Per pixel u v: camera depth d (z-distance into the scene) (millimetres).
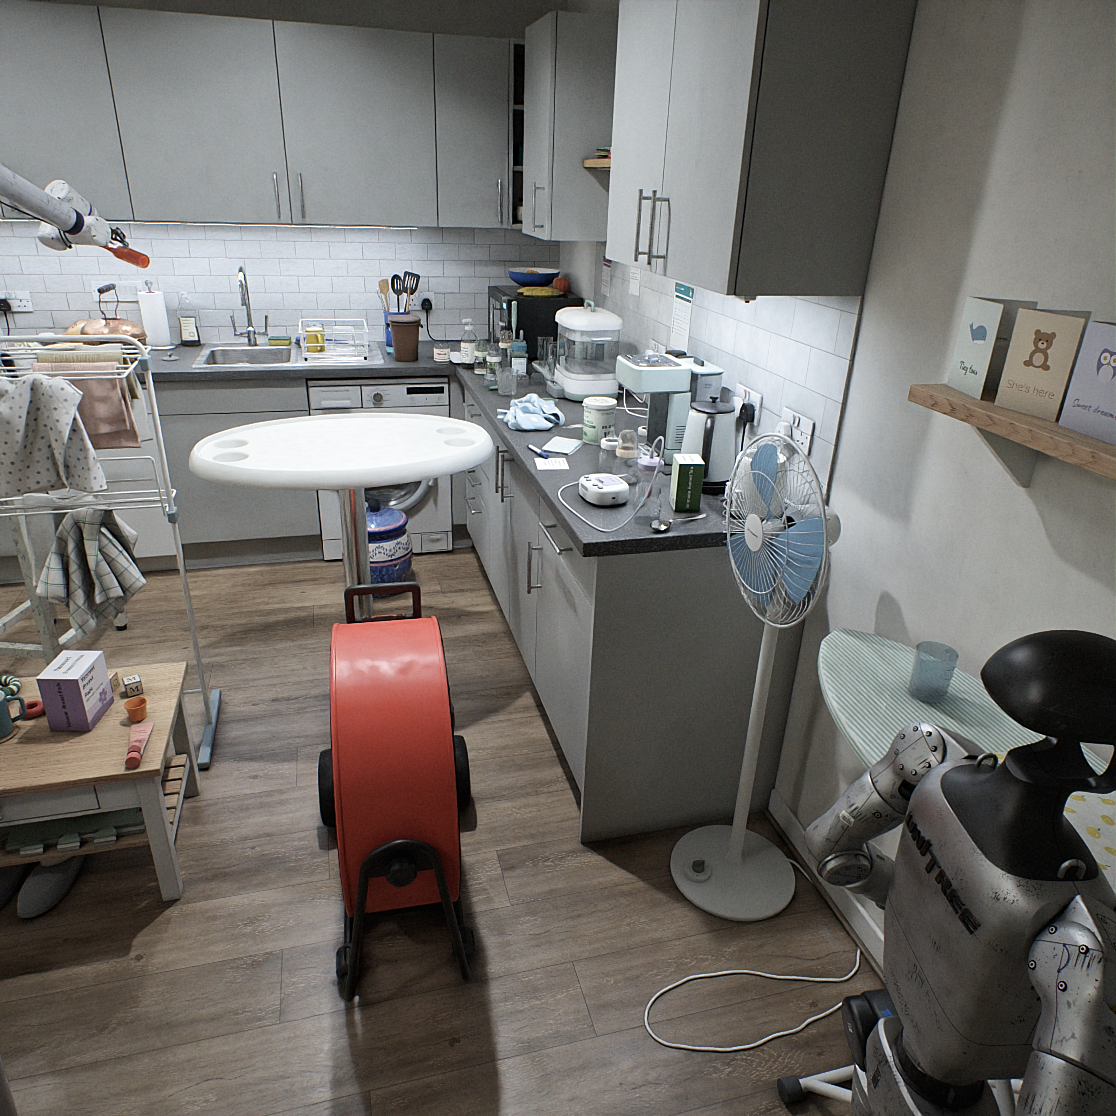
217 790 2412
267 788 2427
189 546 3683
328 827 2292
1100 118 1233
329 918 2014
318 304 3876
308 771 2502
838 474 1954
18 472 1985
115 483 3413
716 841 2253
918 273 1636
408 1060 1699
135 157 3184
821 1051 1747
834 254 1746
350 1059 1696
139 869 2133
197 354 3589
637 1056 1723
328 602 3481
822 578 1590
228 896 2064
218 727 2682
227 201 3325
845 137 1648
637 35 2064
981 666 1558
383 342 3986
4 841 1989
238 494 3579
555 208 3014
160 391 3325
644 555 1933
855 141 1657
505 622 3377
